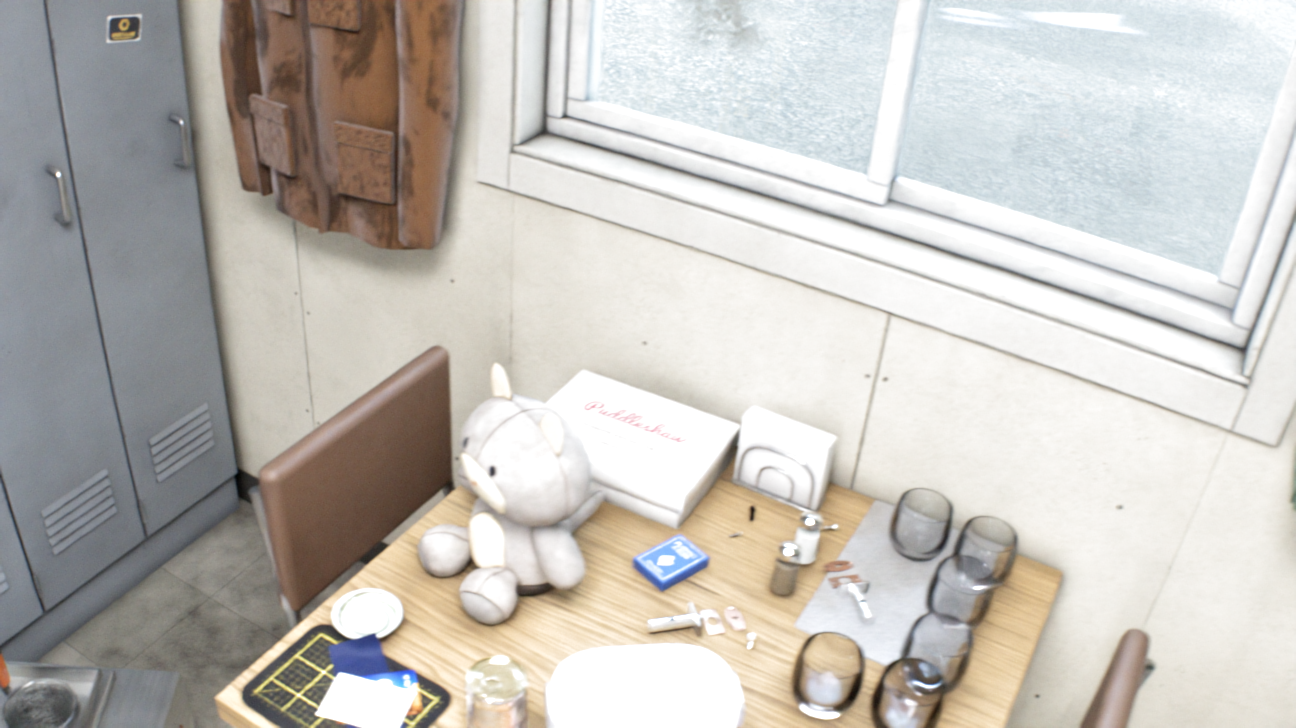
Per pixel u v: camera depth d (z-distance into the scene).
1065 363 1.591
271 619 2.553
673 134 1.855
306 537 1.684
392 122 1.903
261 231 2.358
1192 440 1.554
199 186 2.397
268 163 2.060
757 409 1.843
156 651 2.439
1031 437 1.687
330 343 2.410
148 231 2.268
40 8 1.852
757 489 1.875
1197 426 1.540
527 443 1.495
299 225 2.288
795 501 1.853
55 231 2.056
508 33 1.804
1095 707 1.407
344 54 1.838
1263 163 1.436
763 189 1.807
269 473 1.580
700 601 1.659
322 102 1.908
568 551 1.556
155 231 2.286
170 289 2.379
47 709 2.039
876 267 1.675
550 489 1.487
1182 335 1.548
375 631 1.551
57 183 1.988
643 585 1.679
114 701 2.017
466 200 2.031
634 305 1.952
